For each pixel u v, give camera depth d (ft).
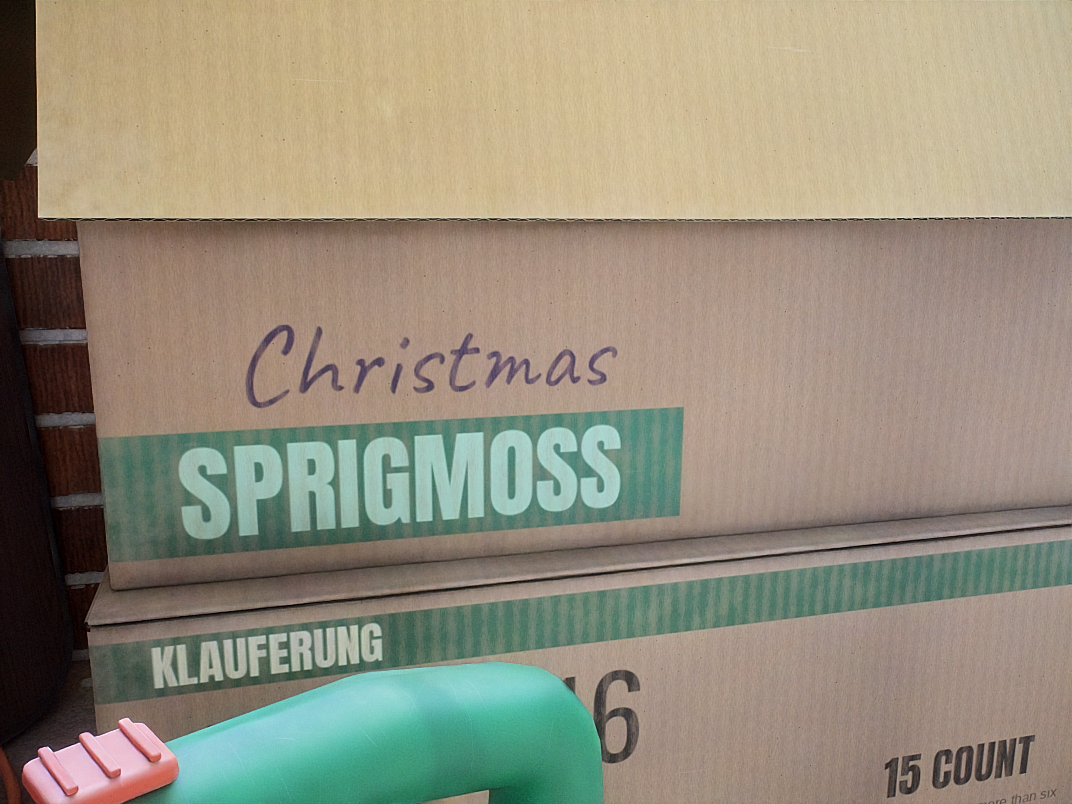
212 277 1.337
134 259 1.306
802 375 1.600
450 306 1.431
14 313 2.372
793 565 1.605
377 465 1.452
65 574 2.692
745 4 1.338
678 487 1.586
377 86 1.188
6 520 2.333
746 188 1.291
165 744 0.615
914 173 1.358
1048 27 1.459
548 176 1.222
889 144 1.357
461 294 1.431
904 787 1.768
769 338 1.571
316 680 1.422
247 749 0.611
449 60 1.216
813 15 1.363
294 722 0.640
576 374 1.501
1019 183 1.394
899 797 1.770
